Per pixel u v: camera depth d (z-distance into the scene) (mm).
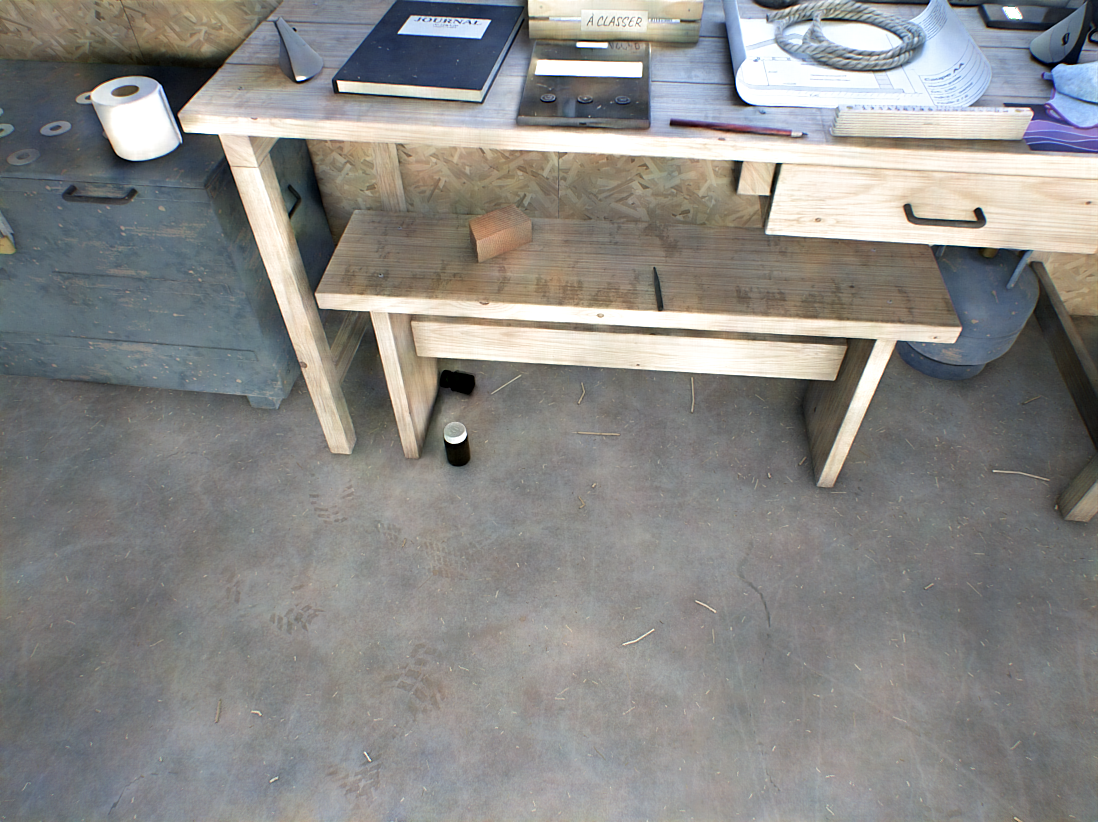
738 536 1453
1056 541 1435
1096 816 1120
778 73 1095
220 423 1667
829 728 1211
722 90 1063
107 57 1689
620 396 1703
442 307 1262
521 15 1225
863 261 1303
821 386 1536
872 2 1270
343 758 1191
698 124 988
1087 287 1806
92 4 1606
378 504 1515
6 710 1250
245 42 1198
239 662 1299
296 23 1246
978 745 1190
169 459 1601
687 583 1387
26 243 1406
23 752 1204
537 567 1414
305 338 1362
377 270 1306
